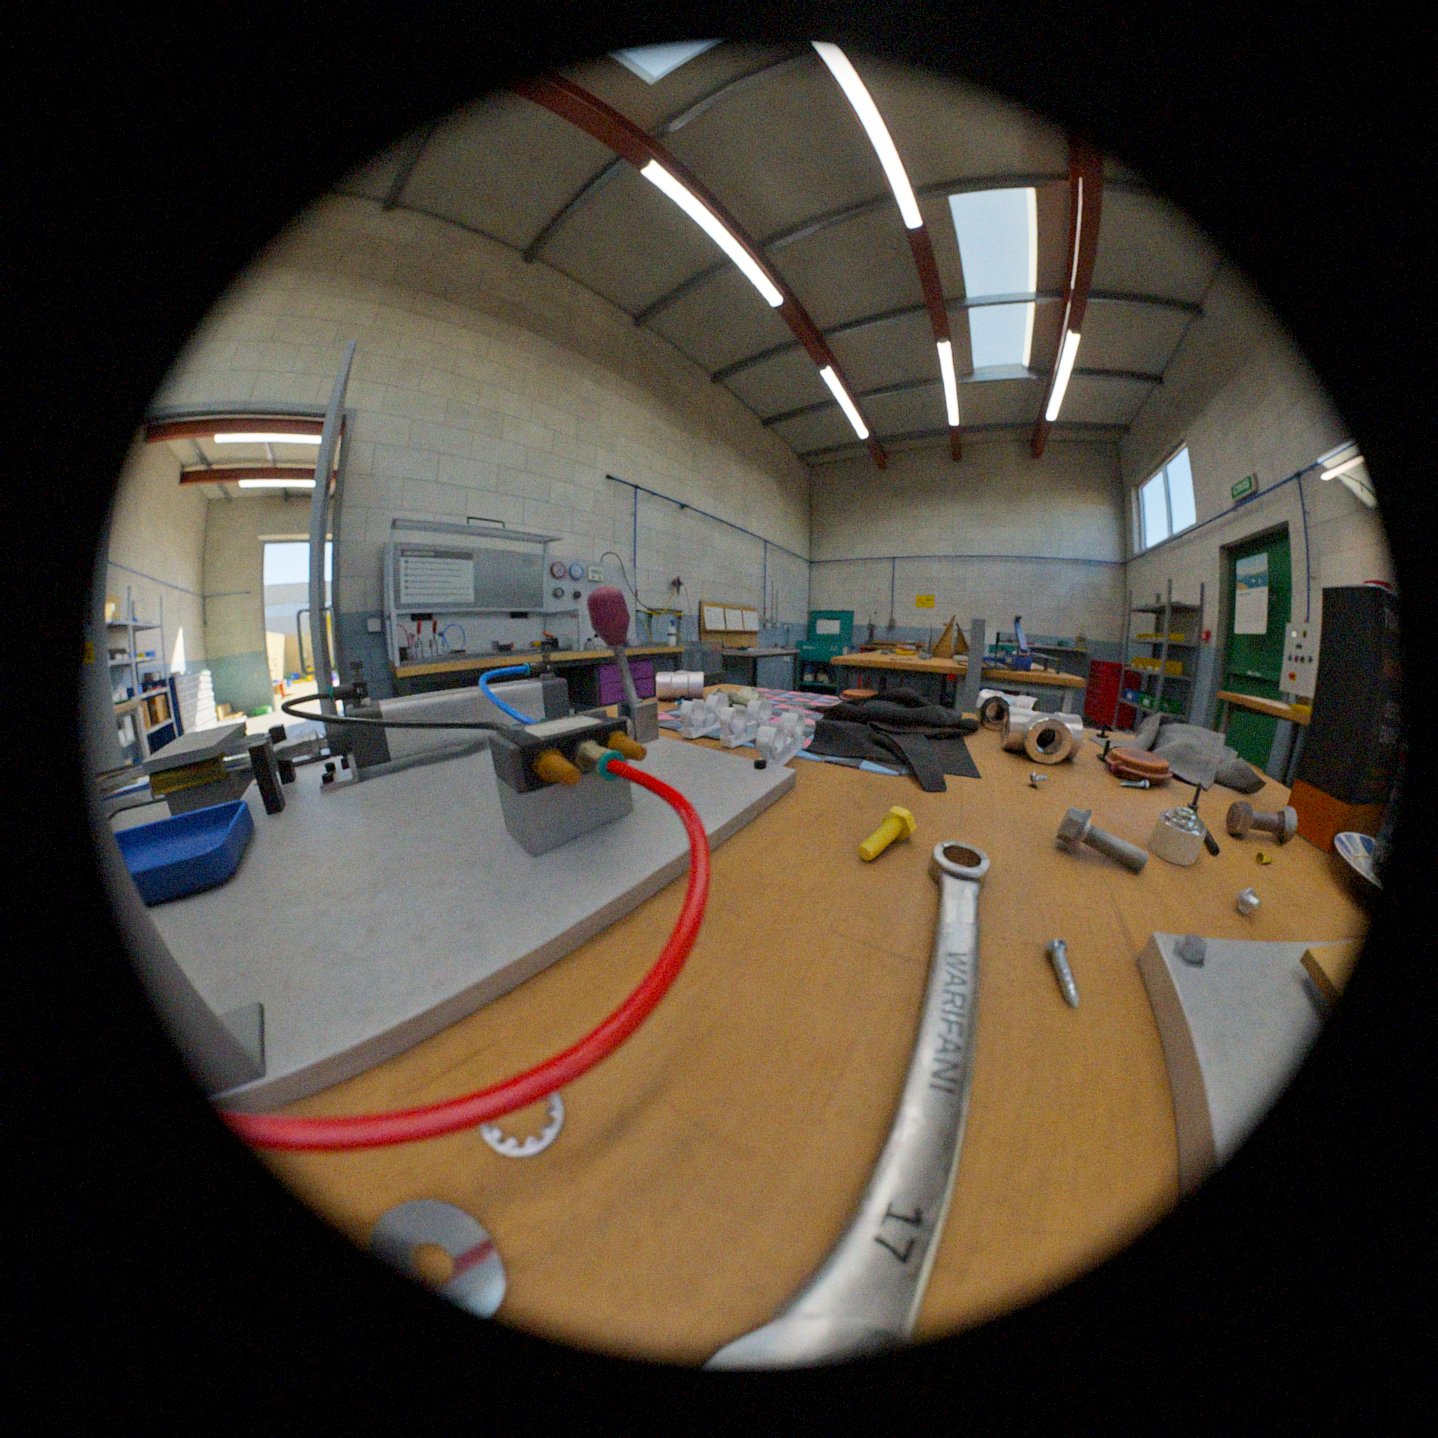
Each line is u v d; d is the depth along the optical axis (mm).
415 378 1192
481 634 1825
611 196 981
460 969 76
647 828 169
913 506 4827
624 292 1940
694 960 105
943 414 3570
